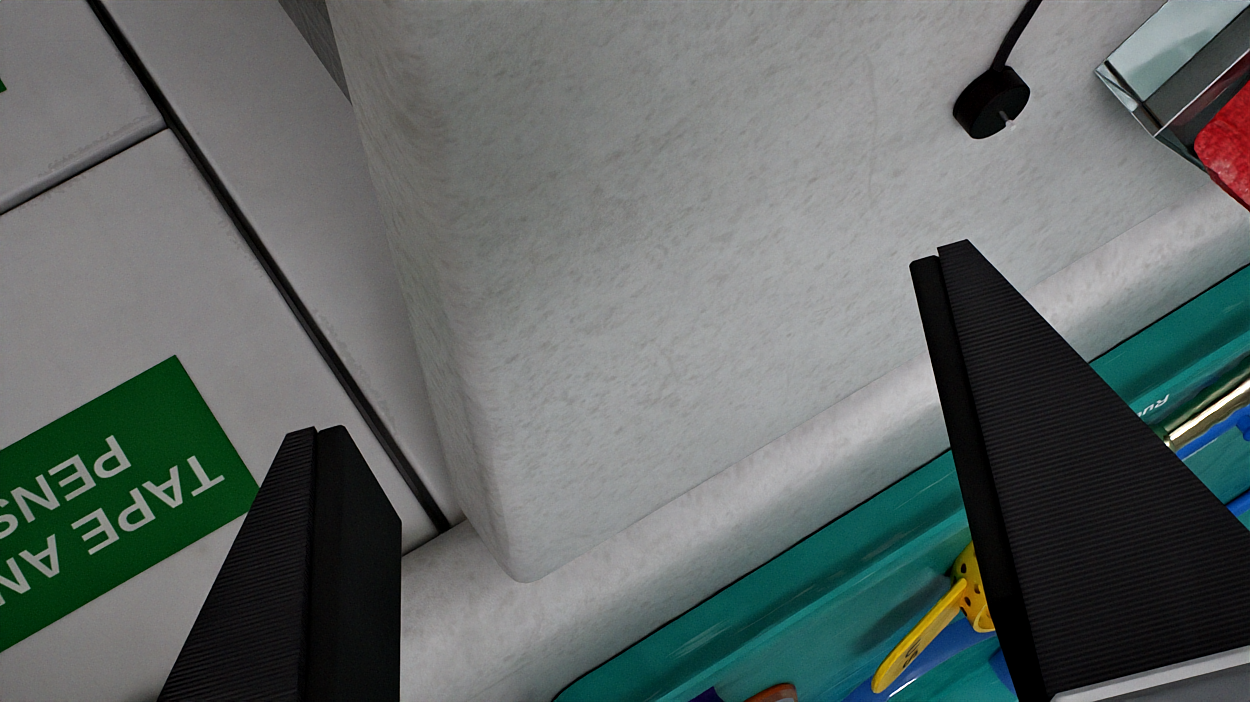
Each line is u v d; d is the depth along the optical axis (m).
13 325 0.572
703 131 0.377
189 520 0.549
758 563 0.574
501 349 0.399
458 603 0.518
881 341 0.499
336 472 0.147
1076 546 0.123
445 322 0.393
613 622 0.548
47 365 0.567
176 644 0.536
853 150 0.415
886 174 0.431
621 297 0.409
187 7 0.610
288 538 0.144
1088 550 0.123
